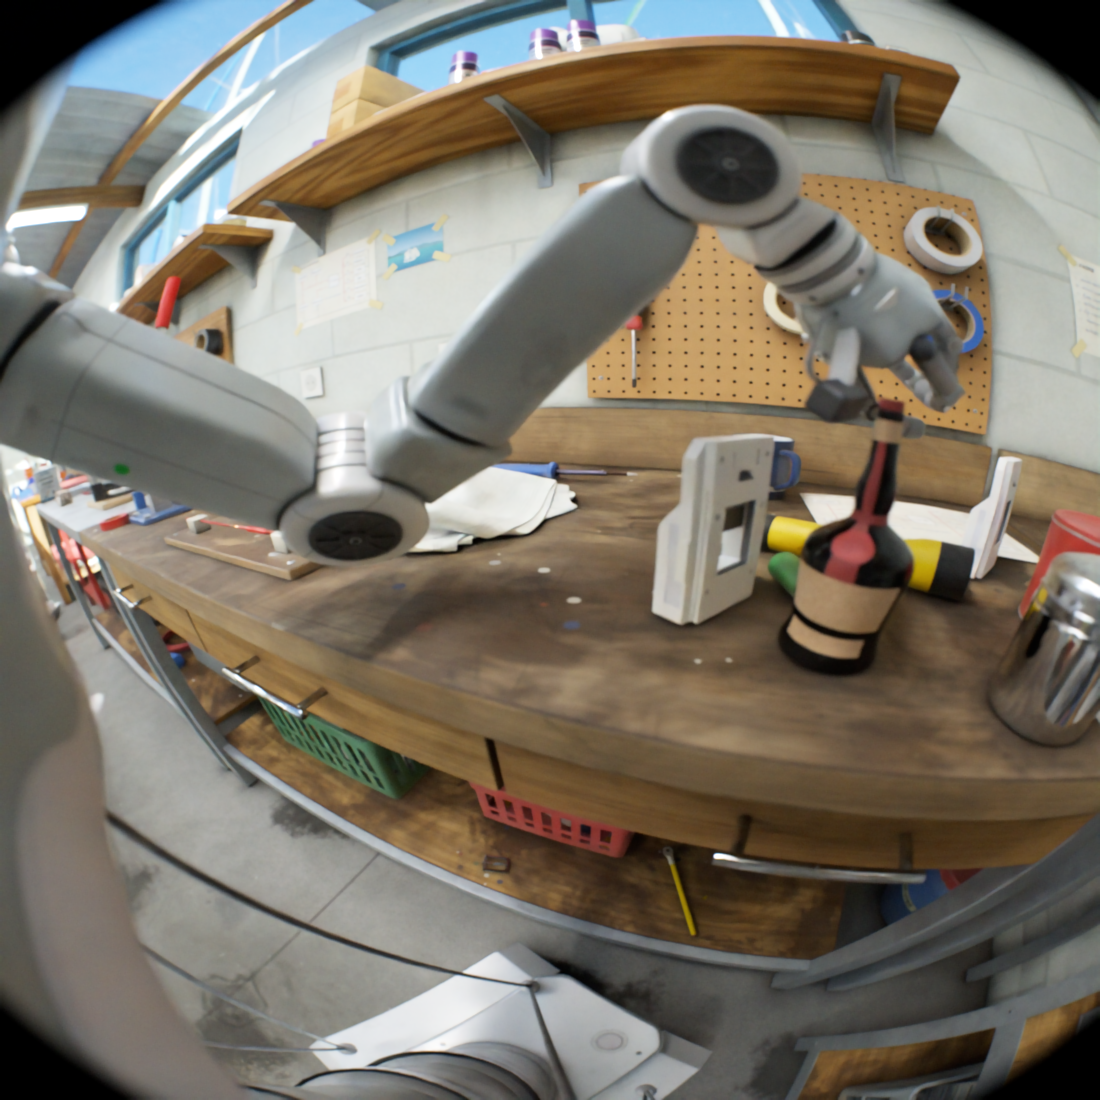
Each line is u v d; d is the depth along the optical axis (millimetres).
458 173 618
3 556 57
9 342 74
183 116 581
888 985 358
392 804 806
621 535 442
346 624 288
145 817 778
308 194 638
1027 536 420
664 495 589
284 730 918
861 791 152
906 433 235
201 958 426
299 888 701
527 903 592
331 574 370
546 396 214
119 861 600
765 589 320
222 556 404
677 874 627
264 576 369
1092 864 118
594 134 497
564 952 603
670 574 269
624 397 721
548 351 190
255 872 716
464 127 471
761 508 273
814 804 166
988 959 292
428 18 320
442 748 320
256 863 743
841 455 621
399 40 408
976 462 519
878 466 179
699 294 590
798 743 173
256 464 194
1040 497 478
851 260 138
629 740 191
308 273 859
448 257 725
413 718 315
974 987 236
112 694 1270
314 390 1005
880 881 159
